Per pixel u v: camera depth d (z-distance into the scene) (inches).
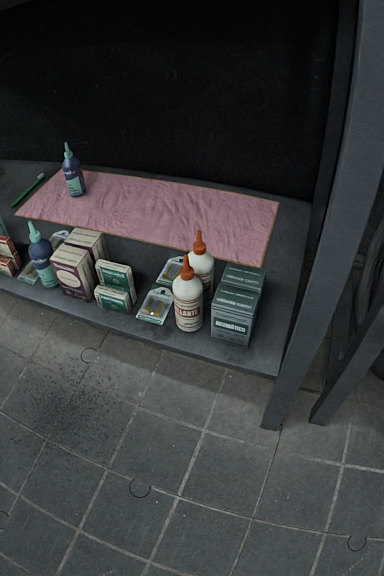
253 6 26.49
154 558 22.35
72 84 39.93
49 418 30.93
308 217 37.67
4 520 23.65
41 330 37.86
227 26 29.10
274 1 25.33
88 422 30.79
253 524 24.06
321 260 14.59
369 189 11.36
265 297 30.62
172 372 34.15
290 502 25.04
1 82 42.27
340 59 26.03
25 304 40.43
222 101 36.03
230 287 25.55
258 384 32.83
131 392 32.84
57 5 31.17
